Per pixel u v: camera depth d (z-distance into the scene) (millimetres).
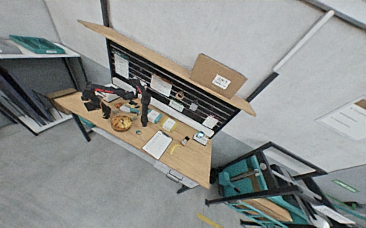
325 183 1358
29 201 981
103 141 1634
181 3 759
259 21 679
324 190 1432
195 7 746
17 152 1186
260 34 712
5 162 1099
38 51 1050
